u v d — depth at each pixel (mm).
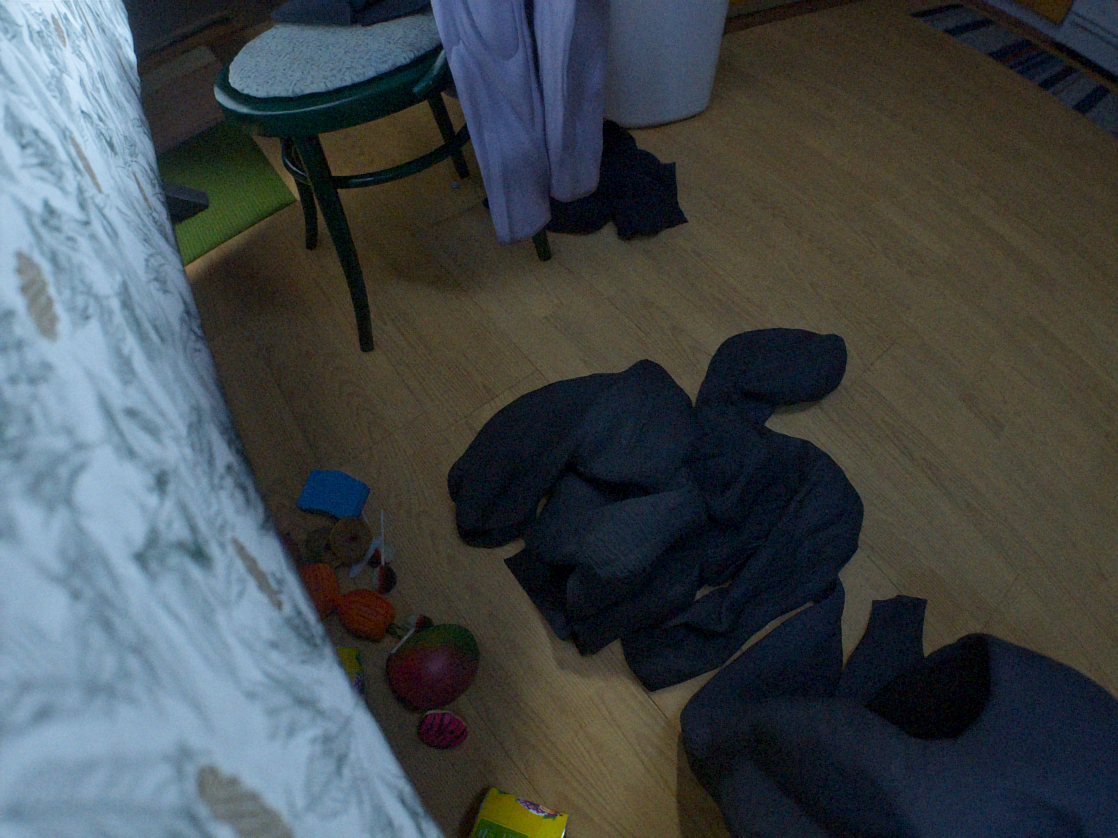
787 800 398
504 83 627
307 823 153
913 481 792
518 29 567
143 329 276
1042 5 1636
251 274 1080
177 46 1735
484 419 882
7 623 88
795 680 641
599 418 781
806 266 1022
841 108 1330
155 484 200
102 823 81
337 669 286
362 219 1139
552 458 774
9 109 192
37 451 131
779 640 661
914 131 1284
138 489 183
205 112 1491
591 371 917
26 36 243
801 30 1604
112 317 235
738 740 487
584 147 742
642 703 666
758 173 1170
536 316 979
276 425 893
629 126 1248
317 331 989
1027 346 913
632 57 1079
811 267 1020
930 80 1454
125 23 757
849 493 709
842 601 667
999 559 716
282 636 242
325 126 599
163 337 305
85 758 89
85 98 338
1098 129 1379
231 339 994
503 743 648
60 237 209
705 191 1138
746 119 1288
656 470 713
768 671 651
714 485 740
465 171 1171
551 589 742
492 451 823
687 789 607
